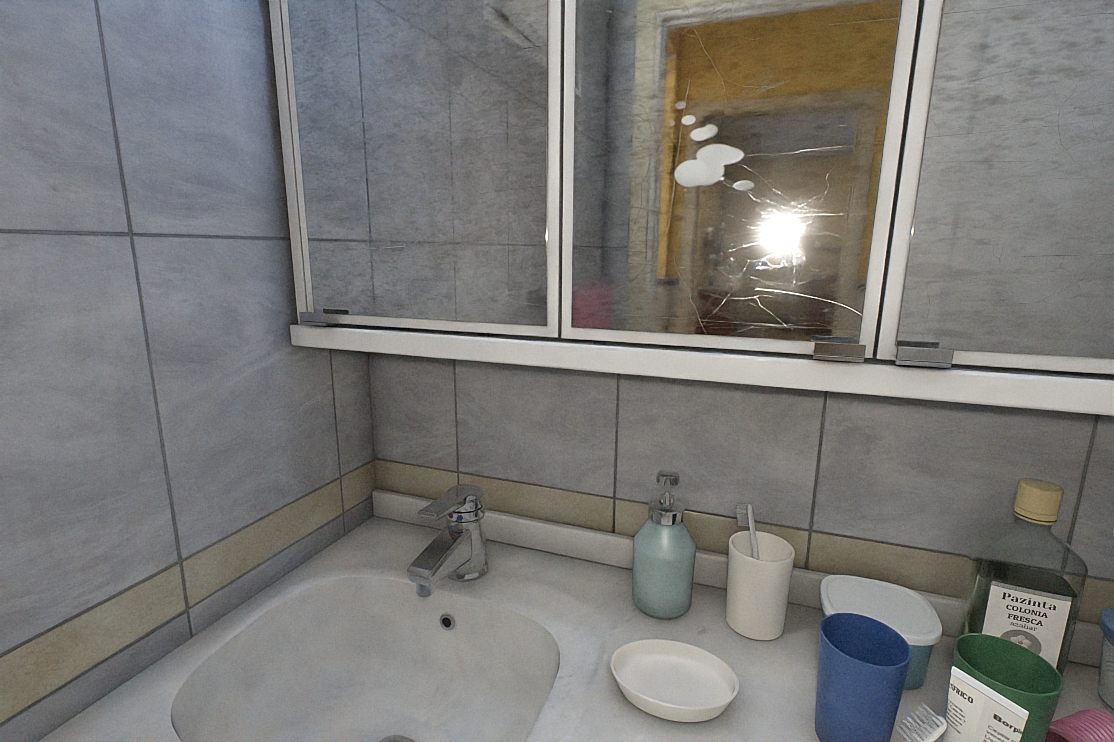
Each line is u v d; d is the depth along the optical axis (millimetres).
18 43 445
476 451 839
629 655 586
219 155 613
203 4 583
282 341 715
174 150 567
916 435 624
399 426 881
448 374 829
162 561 591
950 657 607
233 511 667
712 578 726
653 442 736
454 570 697
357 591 757
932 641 542
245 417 673
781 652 612
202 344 613
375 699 716
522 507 829
